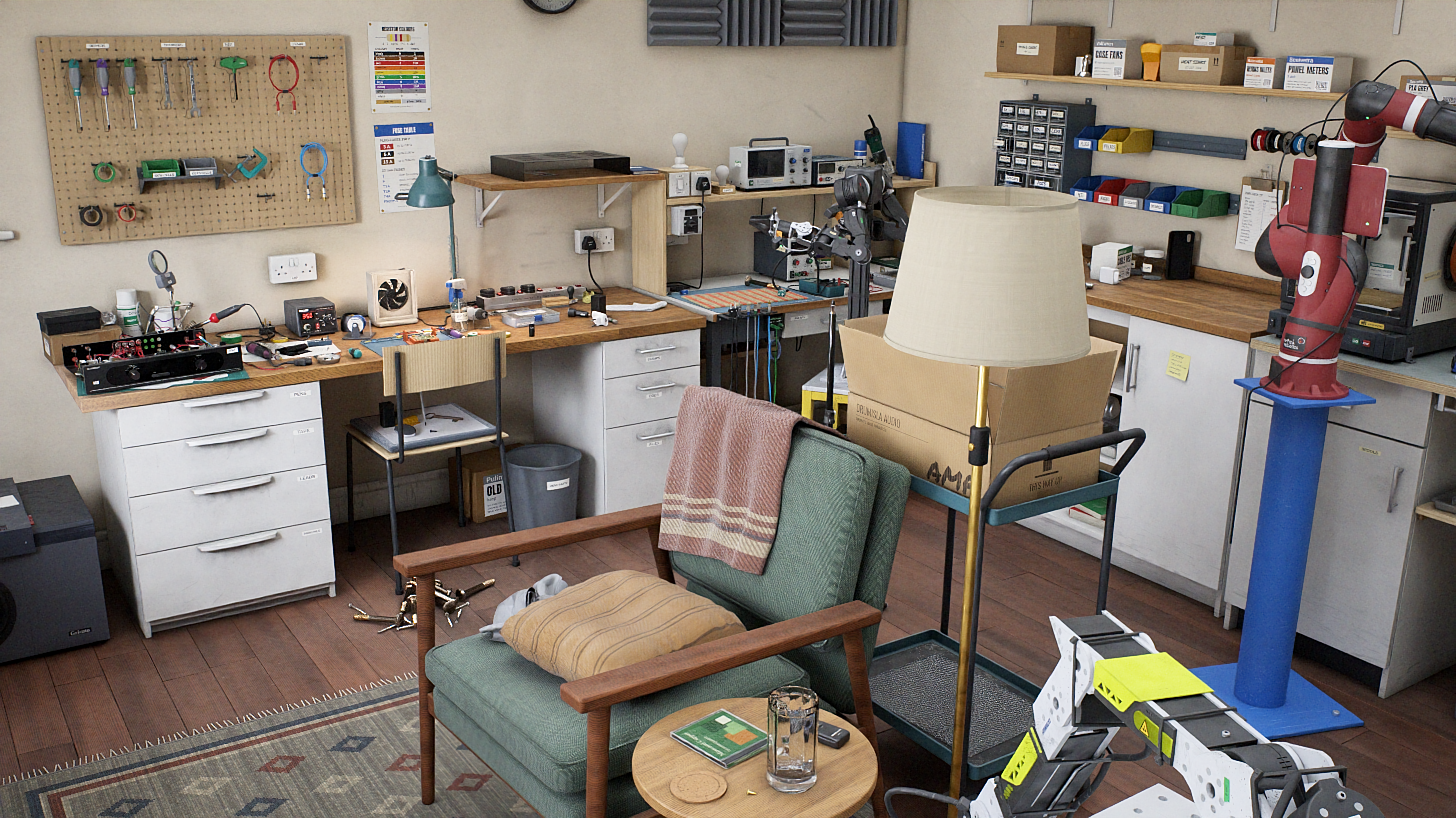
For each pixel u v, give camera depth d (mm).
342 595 4085
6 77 3763
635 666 2386
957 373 2668
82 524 3618
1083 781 1308
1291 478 3267
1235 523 3822
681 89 5020
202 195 4127
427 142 4515
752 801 2118
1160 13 4477
